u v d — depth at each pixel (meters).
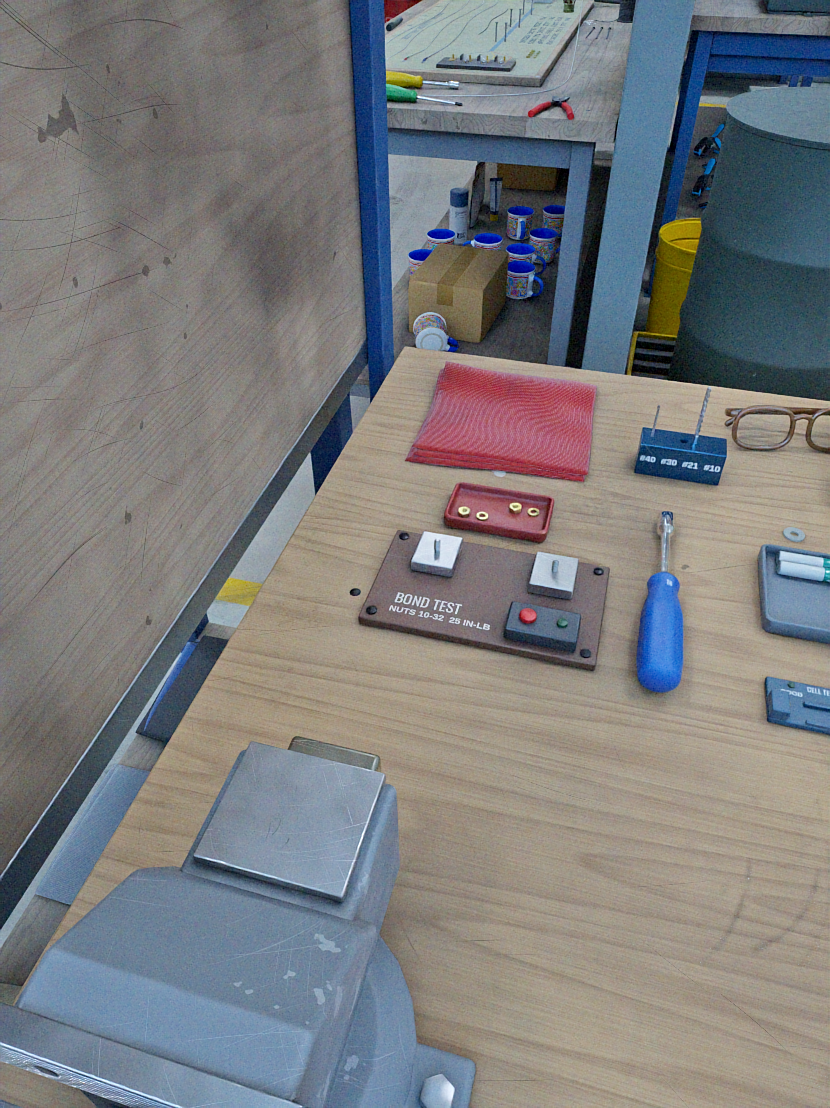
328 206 0.727
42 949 0.991
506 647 0.554
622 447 0.742
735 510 0.673
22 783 0.446
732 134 1.742
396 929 0.420
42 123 0.374
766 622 0.566
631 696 0.531
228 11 0.510
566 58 1.965
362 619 0.577
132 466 0.496
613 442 0.748
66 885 1.042
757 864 0.445
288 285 0.673
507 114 1.592
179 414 0.539
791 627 0.561
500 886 0.437
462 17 2.289
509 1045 0.380
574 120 1.562
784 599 0.590
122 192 0.440
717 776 0.486
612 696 0.531
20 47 0.354
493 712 0.522
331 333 0.792
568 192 1.699
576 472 0.704
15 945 0.995
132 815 0.470
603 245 1.692
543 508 0.671
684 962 0.407
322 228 0.722
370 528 0.660
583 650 0.548
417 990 0.398
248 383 0.632
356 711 0.524
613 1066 0.373
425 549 0.613
